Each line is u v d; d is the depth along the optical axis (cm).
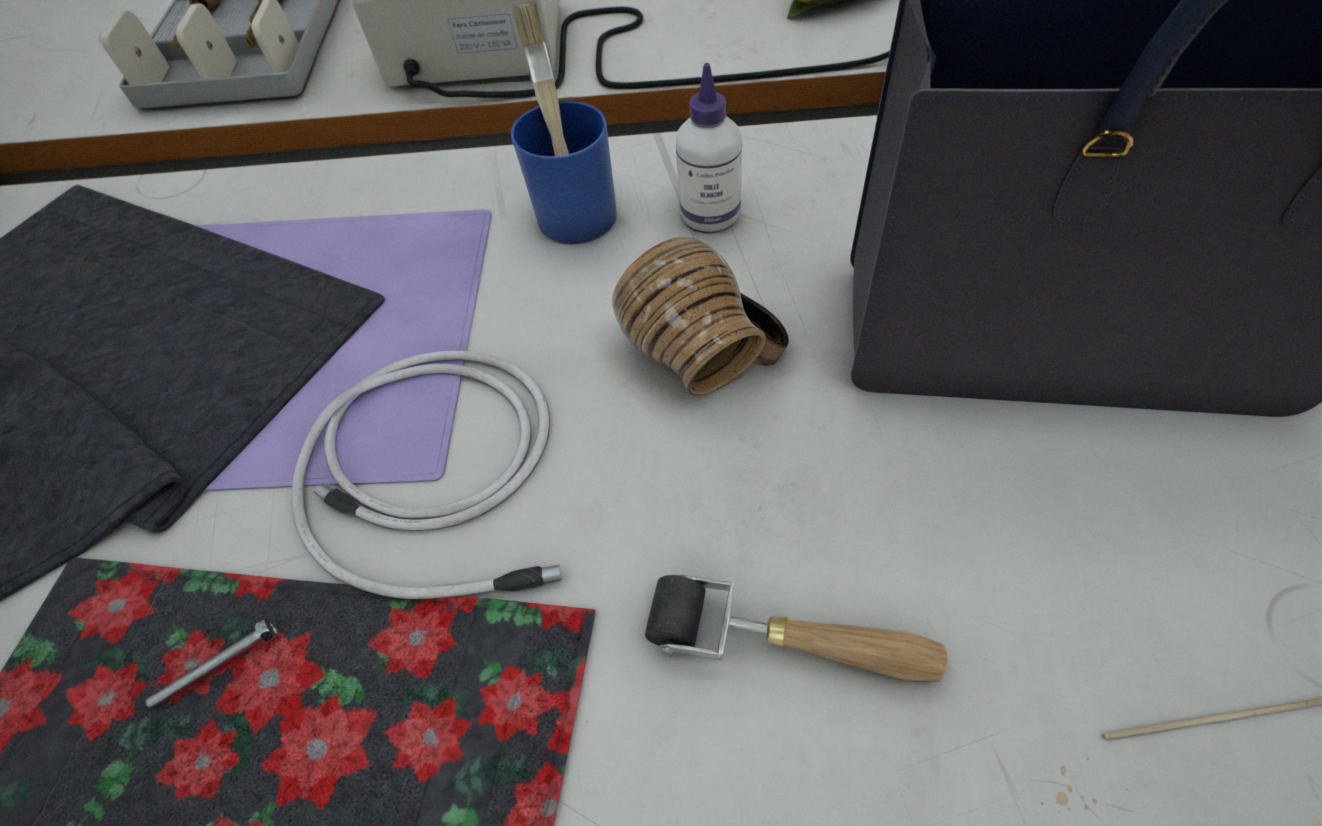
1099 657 47.2
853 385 60.2
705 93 61.5
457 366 62.4
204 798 45.1
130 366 64.9
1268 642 47.2
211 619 51.5
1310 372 52.1
